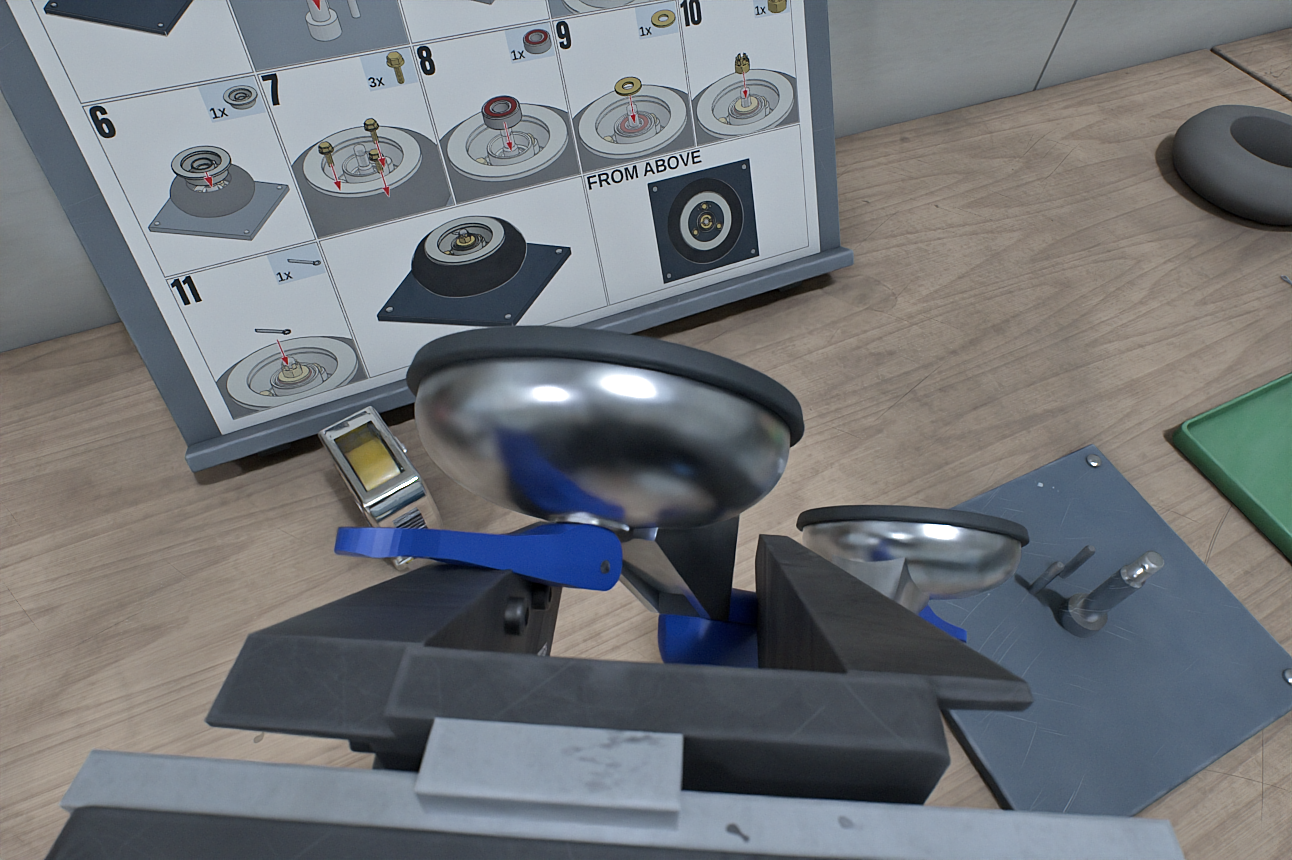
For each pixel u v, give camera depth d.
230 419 0.443
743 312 0.570
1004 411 0.529
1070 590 0.440
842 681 0.072
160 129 0.377
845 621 0.098
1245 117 0.695
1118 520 0.470
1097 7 0.733
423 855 0.064
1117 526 0.467
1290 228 0.672
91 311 0.517
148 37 0.361
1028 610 0.431
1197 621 0.433
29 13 0.340
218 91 0.381
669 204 0.505
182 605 0.414
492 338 0.113
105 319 0.526
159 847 0.064
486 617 0.104
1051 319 0.585
